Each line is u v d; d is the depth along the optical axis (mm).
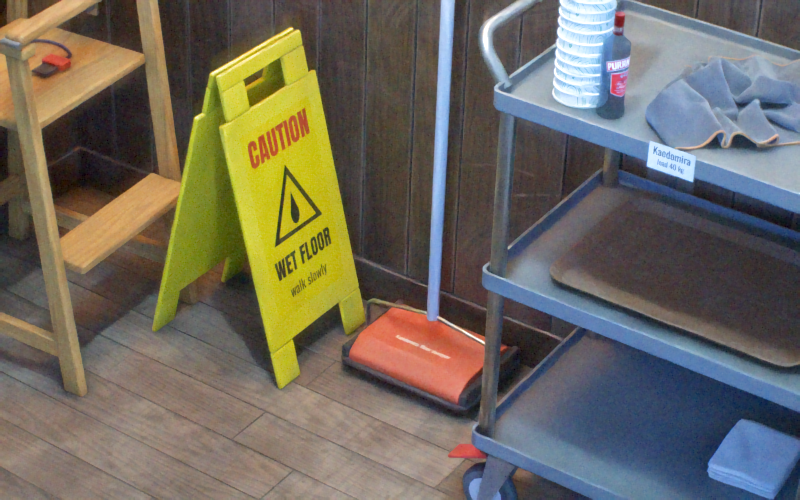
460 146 3235
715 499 2788
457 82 3173
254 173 3153
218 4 3419
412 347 3287
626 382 3039
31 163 3023
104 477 3063
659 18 2809
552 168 3136
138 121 3695
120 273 3592
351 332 3438
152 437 3160
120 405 3233
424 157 3294
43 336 3224
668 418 2959
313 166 3285
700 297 2705
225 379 3309
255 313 3490
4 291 3526
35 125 2989
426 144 3278
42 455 3106
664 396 3009
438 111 3046
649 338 2590
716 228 2857
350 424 3209
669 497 2790
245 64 3101
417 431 3198
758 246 2822
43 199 3050
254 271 3185
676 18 2791
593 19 2485
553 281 2738
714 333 2627
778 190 2354
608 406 2982
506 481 2953
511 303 3329
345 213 3472
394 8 3179
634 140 2452
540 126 3110
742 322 2653
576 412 2966
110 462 3098
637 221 2884
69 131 3793
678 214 2889
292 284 3274
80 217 3565
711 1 2807
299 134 3242
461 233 3324
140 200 3303
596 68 2530
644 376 3055
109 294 3529
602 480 2821
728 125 2479
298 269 3283
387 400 3271
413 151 3303
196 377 3311
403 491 3059
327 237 3343
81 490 3032
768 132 2473
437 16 3133
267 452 3136
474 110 3179
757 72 2591
